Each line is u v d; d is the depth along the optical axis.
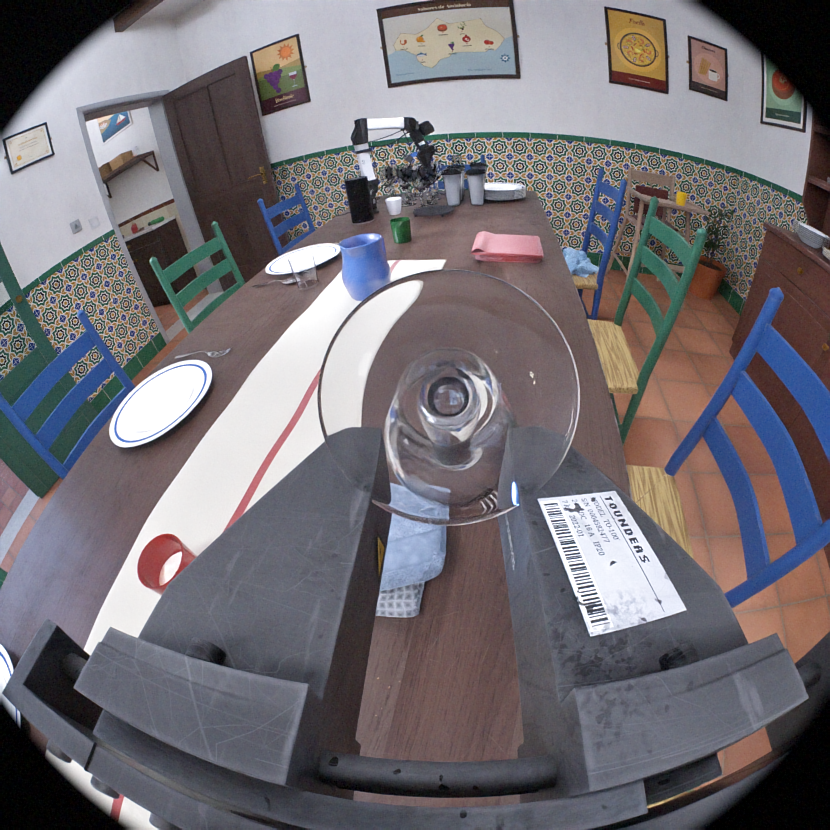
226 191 2.441
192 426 0.577
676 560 0.051
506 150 2.162
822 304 0.841
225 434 0.550
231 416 0.581
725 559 0.919
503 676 0.274
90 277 1.737
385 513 0.092
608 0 1.086
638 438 1.366
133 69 1.353
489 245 0.967
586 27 1.312
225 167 2.286
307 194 2.685
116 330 2.050
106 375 0.858
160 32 1.349
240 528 0.066
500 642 0.298
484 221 1.255
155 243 2.718
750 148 1.386
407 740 0.239
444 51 1.688
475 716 0.250
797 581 0.753
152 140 2.214
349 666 0.050
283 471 0.482
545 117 1.915
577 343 0.621
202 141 2.112
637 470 0.751
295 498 0.074
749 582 0.373
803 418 1.018
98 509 0.455
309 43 1.710
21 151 0.869
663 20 1.039
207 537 0.412
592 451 0.446
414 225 1.291
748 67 0.965
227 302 0.977
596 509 0.065
